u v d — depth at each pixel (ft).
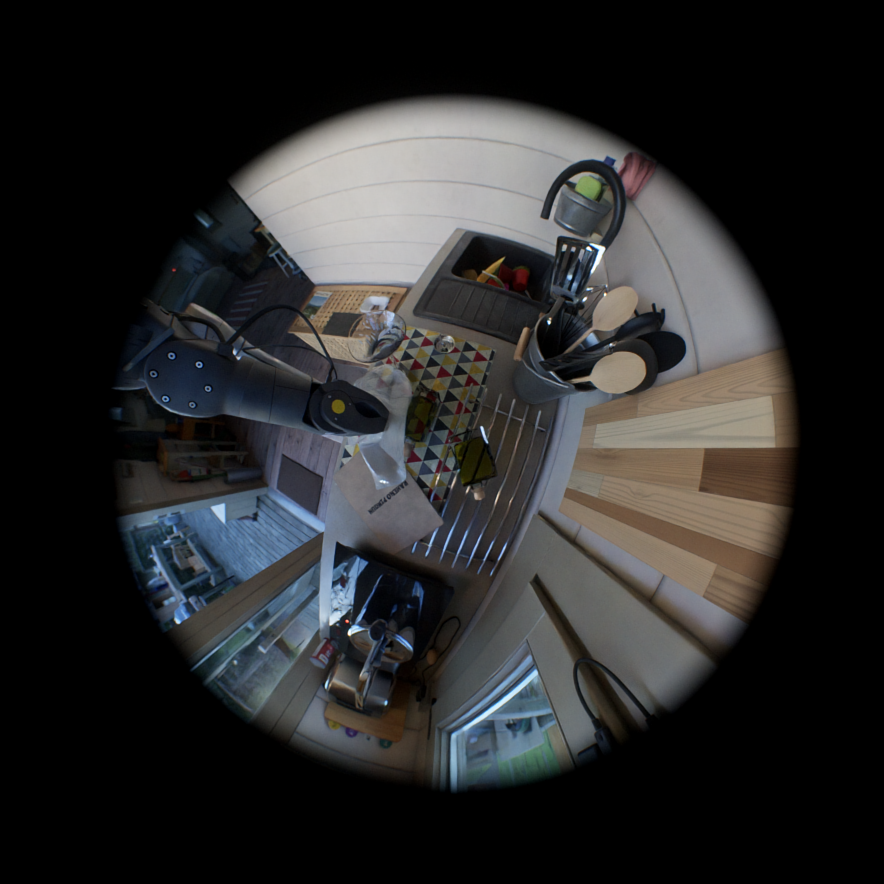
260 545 4.143
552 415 1.331
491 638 0.798
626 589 0.313
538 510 1.156
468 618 1.269
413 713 0.818
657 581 0.255
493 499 1.310
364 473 1.298
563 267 0.505
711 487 0.177
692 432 0.254
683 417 0.288
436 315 1.336
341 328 2.686
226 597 0.955
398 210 1.215
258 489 3.777
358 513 1.290
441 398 1.330
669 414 0.340
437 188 0.906
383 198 1.027
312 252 1.835
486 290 1.360
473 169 0.650
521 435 1.325
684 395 0.287
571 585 0.534
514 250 1.456
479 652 0.802
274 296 4.490
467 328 1.351
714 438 0.188
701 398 0.229
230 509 2.952
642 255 0.412
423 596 1.073
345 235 1.576
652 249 0.335
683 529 0.219
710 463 0.191
